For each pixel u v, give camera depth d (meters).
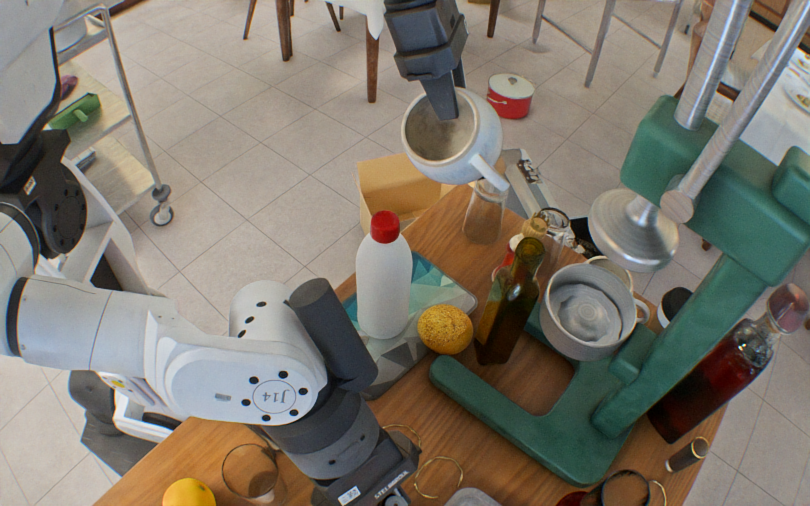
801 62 1.648
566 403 0.622
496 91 2.253
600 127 2.369
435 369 0.648
